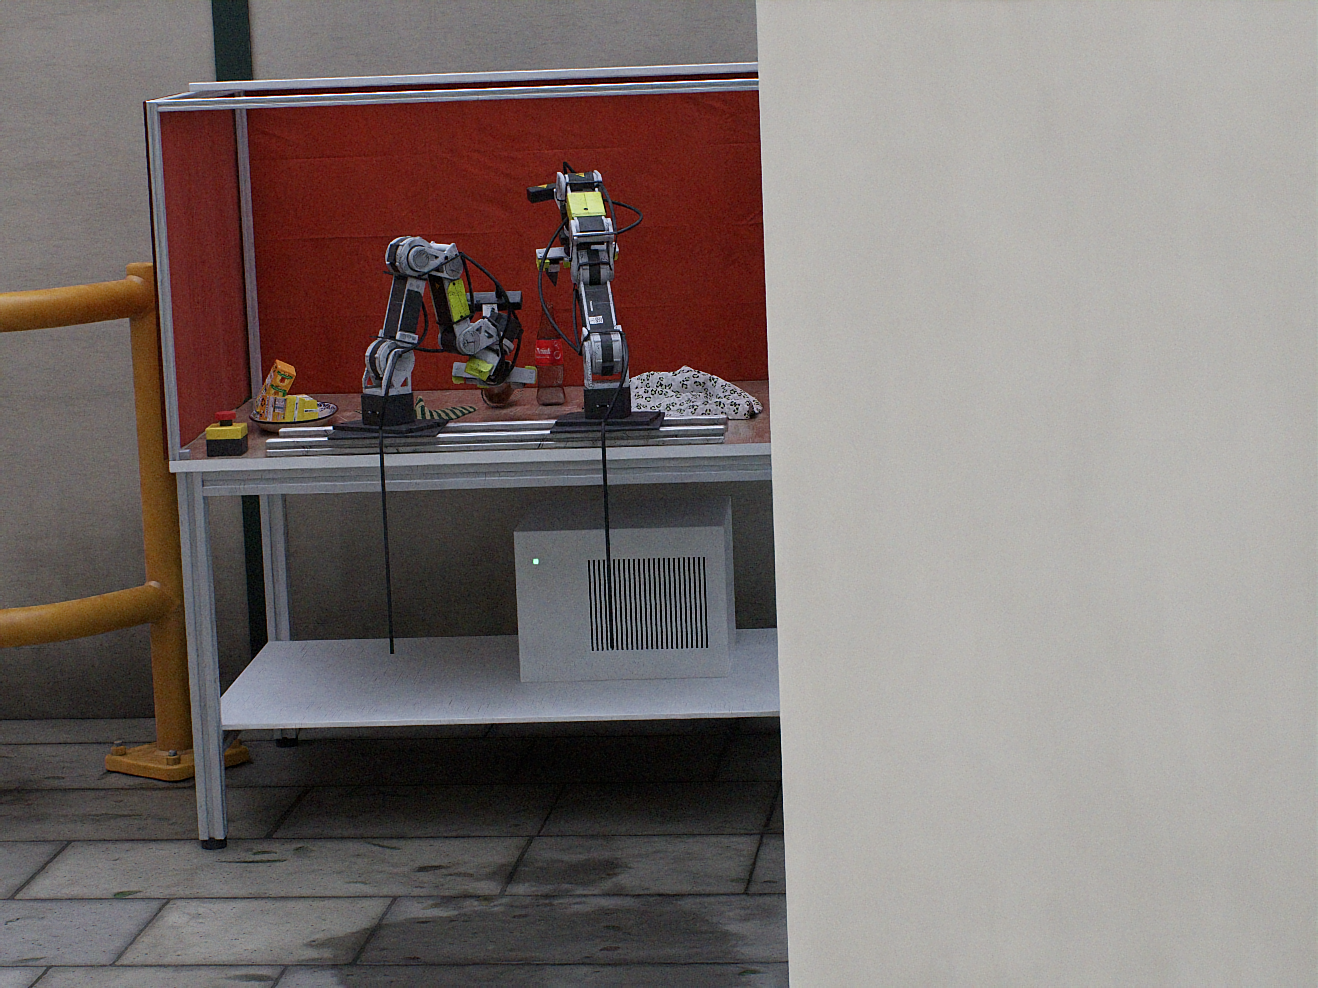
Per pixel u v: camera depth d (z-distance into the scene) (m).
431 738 7.346
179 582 7.102
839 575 1.120
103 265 7.493
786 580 1.122
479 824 6.605
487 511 7.493
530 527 6.759
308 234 7.195
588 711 6.488
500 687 6.730
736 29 7.257
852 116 1.095
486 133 7.134
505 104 7.124
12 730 7.584
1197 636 1.111
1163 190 1.088
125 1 7.389
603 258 6.465
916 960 1.139
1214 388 1.097
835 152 1.097
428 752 7.218
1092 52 1.083
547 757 7.132
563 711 6.496
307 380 7.247
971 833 1.130
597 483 6.332
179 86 7.407
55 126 7.452
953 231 1.097
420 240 6.392
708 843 6.399
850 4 1.089
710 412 6.628
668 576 6.713
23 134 7.463
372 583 7.548
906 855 1.134
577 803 6.737
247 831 6.621
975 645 1.119
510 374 6.622
